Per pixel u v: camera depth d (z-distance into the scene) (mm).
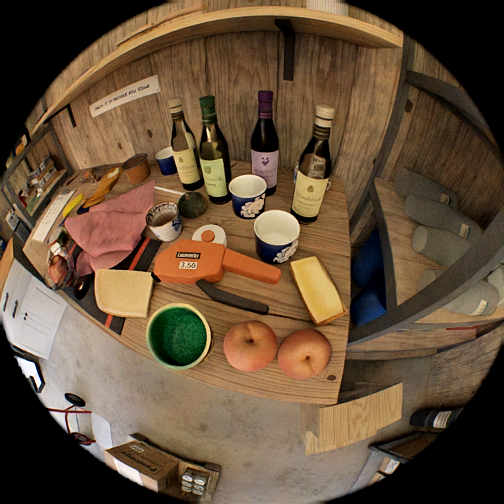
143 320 318
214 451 642
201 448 648
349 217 702
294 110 429
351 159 505
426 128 308
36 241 436
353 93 333
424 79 134
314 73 319
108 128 527
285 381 265
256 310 312
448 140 287
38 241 435
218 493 371
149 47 200
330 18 96
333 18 94
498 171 186
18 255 590
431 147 345
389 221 401
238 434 733
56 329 943
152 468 316
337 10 85
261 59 313
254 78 366
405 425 580
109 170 647
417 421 505
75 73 220
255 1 135
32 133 260
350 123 411
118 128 531
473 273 112
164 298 346
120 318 313
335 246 409
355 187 584
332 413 489
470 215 428
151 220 390
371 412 459
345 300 341
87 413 556
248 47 283
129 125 523
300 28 180
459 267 142
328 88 345
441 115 240
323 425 462
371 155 469
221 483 453
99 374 842
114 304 303
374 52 199
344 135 449
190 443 663
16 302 474
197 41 263
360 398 509
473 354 419
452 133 258
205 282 338
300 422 772
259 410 833
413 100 262
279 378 268
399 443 445
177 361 255
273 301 345
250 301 319
